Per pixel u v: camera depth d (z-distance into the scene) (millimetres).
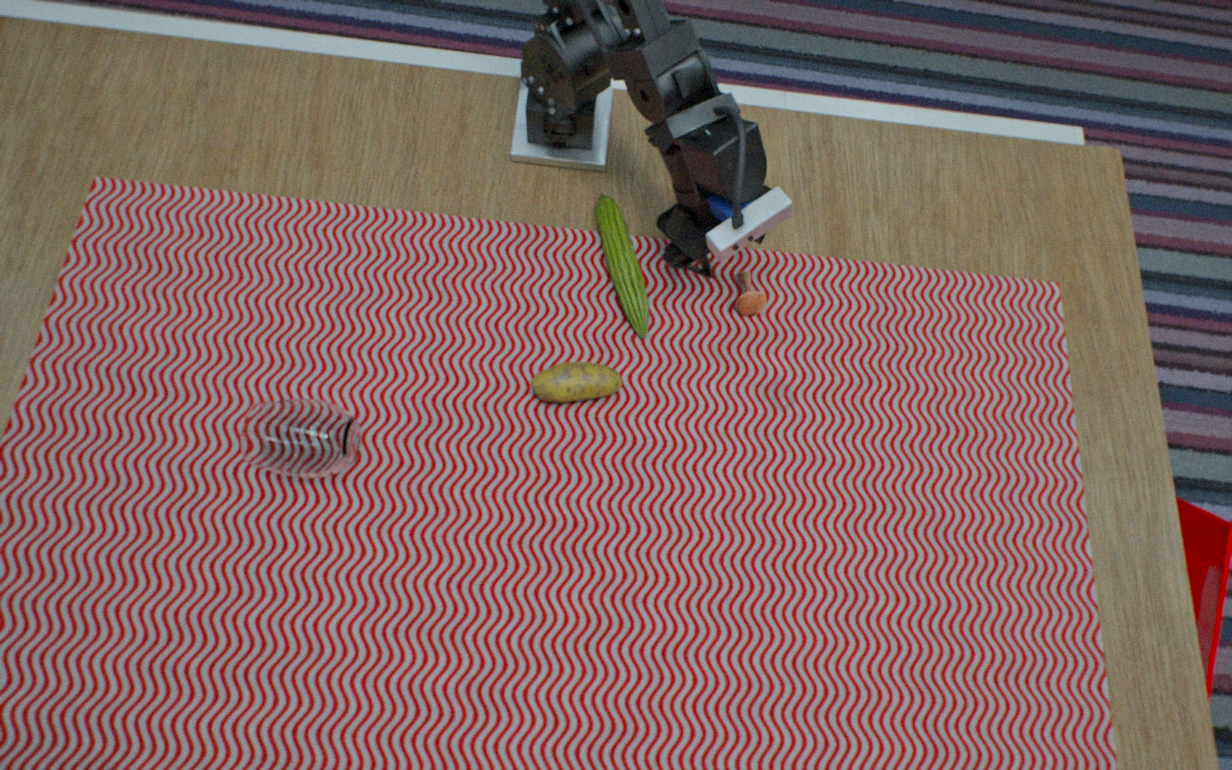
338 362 974
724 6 2184
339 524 911
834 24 2197
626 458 966
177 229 1013
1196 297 2007
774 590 930
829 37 2181
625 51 814
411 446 948
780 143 1140
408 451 945
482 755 845
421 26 2073
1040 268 1109
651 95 830
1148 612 961
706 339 1027
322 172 1059
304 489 920
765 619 918
